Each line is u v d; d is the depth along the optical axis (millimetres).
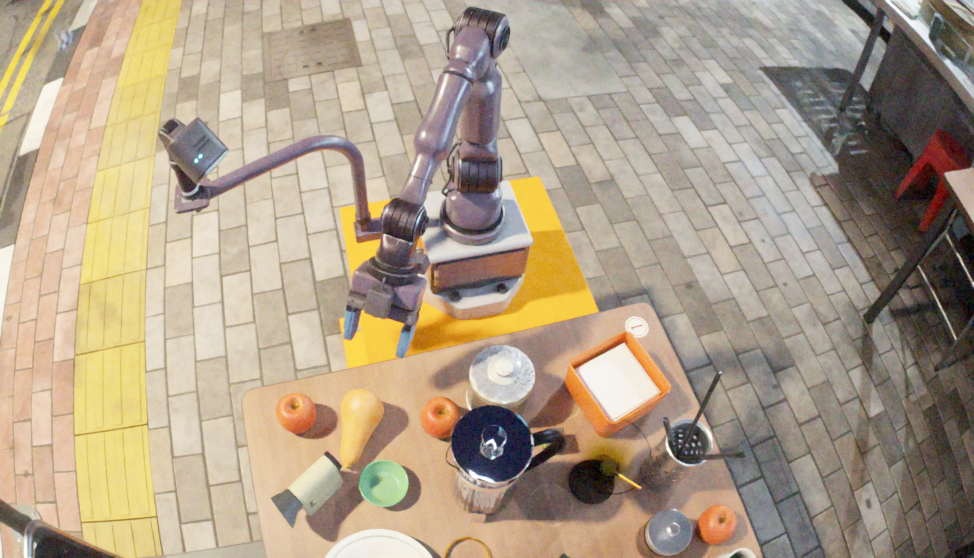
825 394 1897
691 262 2188
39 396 1680
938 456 1741
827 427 1826
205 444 1679
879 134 2827
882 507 1641
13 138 2412
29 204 2164
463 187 1115
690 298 2096
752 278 2168
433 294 1299
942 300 2186
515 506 920
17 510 1337
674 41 3059
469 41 837
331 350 1895
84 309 1897
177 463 1632
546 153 2463
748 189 2439
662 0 3332
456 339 1293
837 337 2036
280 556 843
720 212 2347
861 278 2211
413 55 2799
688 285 2128
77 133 2427
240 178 928
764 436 1804
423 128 819
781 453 1769
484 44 843
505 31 861
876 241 2341
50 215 2134
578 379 975
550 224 1490
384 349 1269
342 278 2054
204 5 3069
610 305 2059
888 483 1691
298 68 2711
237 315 1943
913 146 2602
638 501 932
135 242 2081
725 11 3360
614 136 2556
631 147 2519
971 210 1414
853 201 2472
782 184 2481
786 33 3315
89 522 1480
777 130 2699
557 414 1014
